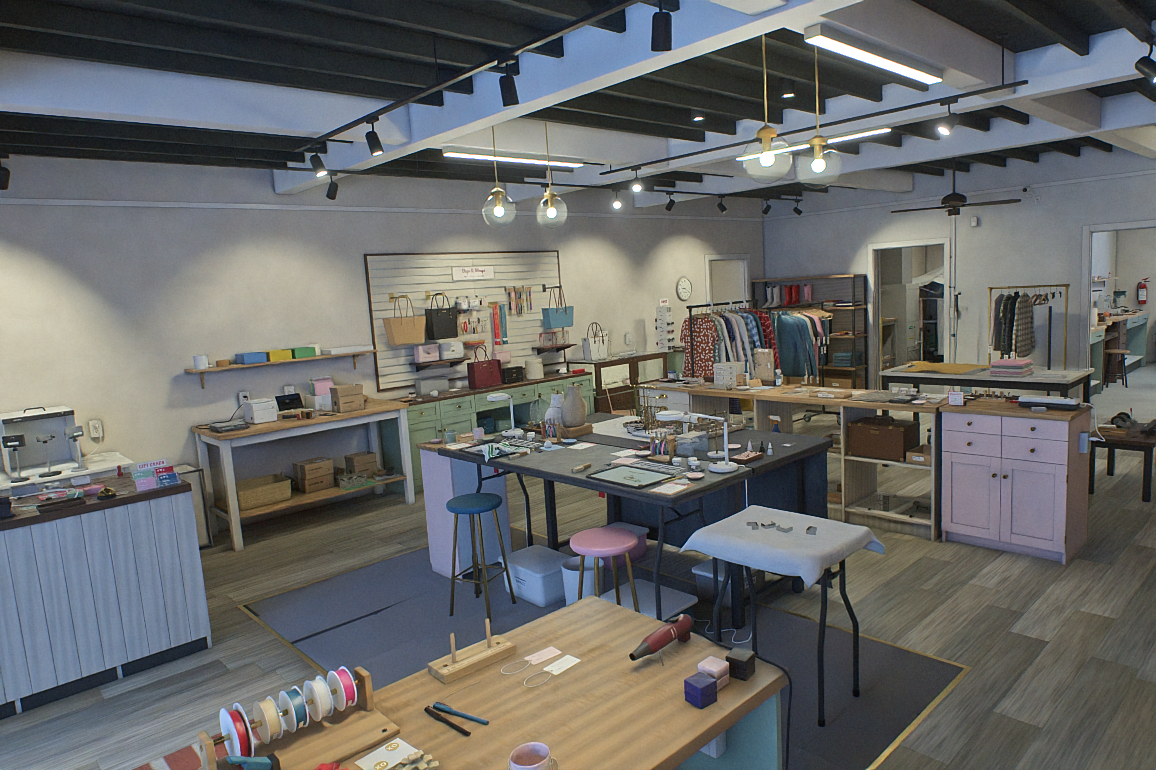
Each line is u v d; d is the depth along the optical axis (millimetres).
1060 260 8396
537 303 8246
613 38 3296
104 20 2896
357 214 6768
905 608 3944
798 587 4206
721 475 3434
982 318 9090
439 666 1738
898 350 13635
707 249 10282
